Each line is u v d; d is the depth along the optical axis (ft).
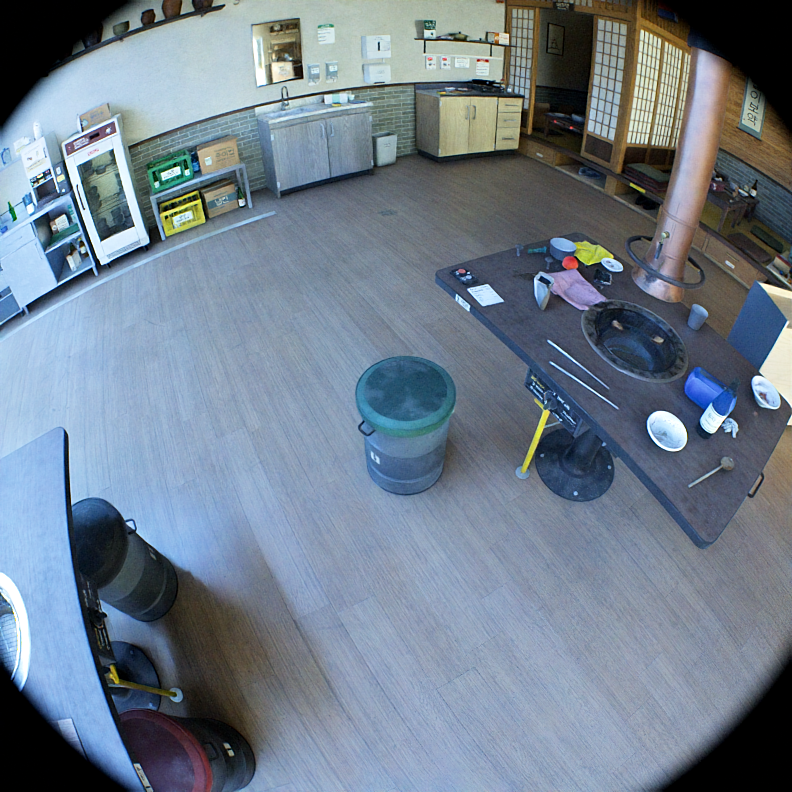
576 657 3.960
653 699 3.385
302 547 5.044
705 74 1.773
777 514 4.756
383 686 3.894
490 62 13.026
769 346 4.509
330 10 9.200
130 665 3.705
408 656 4.134
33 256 8.088
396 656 4.136
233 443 6.092
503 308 4.260
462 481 5.650
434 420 4.500
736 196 9.092
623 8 10.742
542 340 3.937
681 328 4.121
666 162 12.902
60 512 2.693
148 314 8.369
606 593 4.456
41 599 2.150
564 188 12.844
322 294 8.469
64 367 7.364
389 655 4.145
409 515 5.338
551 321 4.130
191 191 11.636
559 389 3.565
